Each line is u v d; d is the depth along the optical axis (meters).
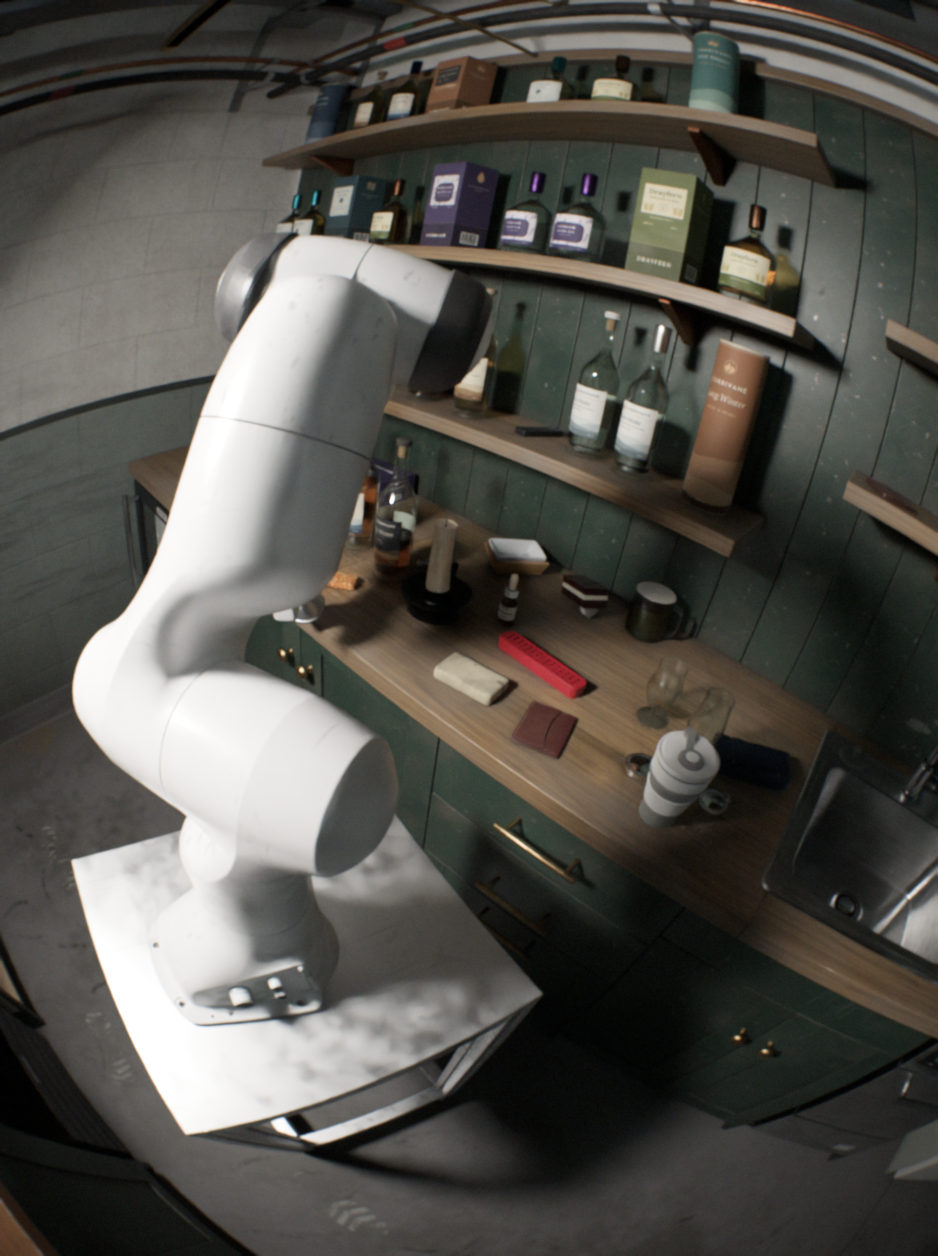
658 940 0.804
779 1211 0.532
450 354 0.375
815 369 0.832
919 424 0.728
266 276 0.315
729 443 0.877
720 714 0.999
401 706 0.948
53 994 0.901
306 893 0.434
